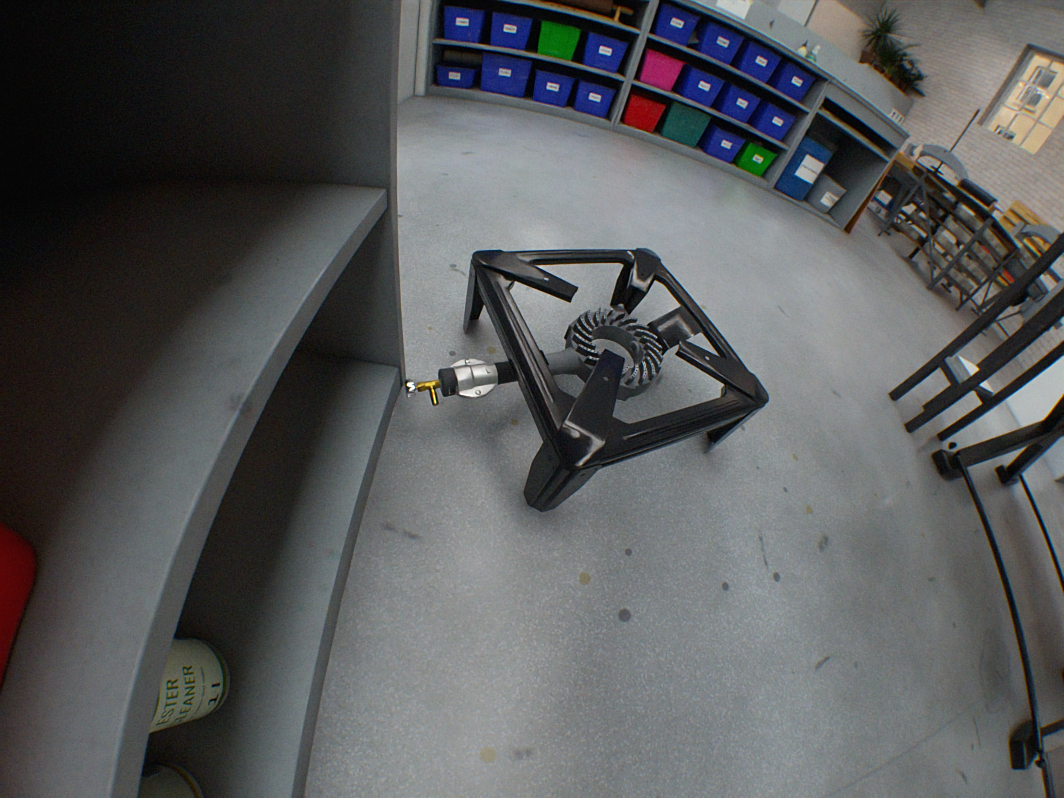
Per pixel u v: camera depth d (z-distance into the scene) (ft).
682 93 5.669
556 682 1.253
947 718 1.019
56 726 0.195
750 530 1.788
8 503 0.332
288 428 1.531
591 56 5.352
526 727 1.130
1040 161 5.534
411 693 1.150
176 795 0.529
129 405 0.508
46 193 0.914
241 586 1.109
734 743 1.106
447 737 1.068
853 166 6.239
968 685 1.133
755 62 4.758
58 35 0.464
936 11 8.009
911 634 1.418
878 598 1.577
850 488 2.083
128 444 0.468
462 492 1.696
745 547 1.722
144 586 0.359
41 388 0.468
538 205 3.546
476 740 1.076
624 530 1.703
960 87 8.549
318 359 1.780
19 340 0.509
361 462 1.509
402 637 1.276
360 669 1.168
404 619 1.320
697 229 4.056
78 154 0.841
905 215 7.787
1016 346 1.529
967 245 5.513
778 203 6.274
